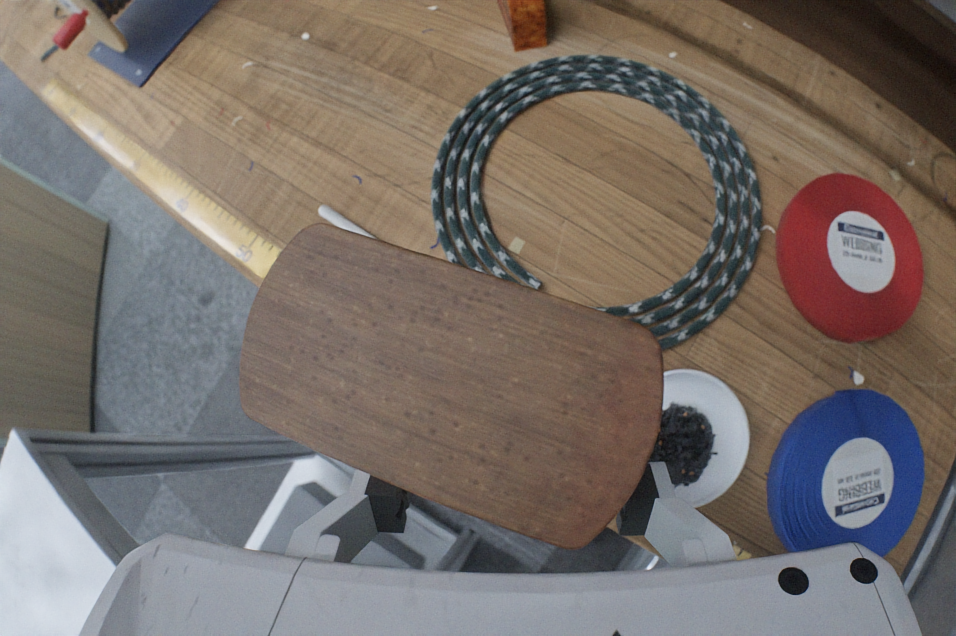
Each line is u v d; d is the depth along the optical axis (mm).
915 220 363
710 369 356
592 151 401
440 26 446
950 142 374
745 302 364
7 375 993
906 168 374
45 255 1171
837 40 409
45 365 1148
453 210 393
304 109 438
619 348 121
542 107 415
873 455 304
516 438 120
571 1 440
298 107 439
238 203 422
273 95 446
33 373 1096
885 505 294
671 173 391
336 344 129
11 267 1032
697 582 101
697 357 358
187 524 1247
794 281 344
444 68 433
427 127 420
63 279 1249
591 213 390
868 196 347
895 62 399
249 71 458
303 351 130
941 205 363
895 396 334
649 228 383
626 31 427
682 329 359
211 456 707
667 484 141
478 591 102
